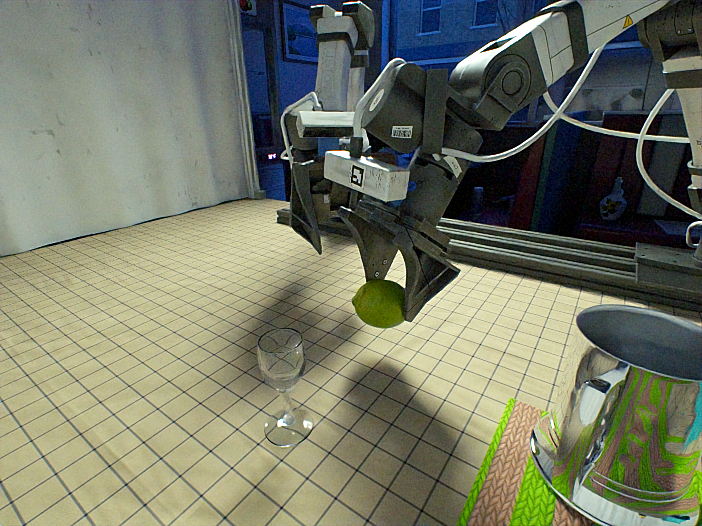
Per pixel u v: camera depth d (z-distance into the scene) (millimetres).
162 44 937
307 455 313
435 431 334
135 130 927
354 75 735
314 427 341
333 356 438
